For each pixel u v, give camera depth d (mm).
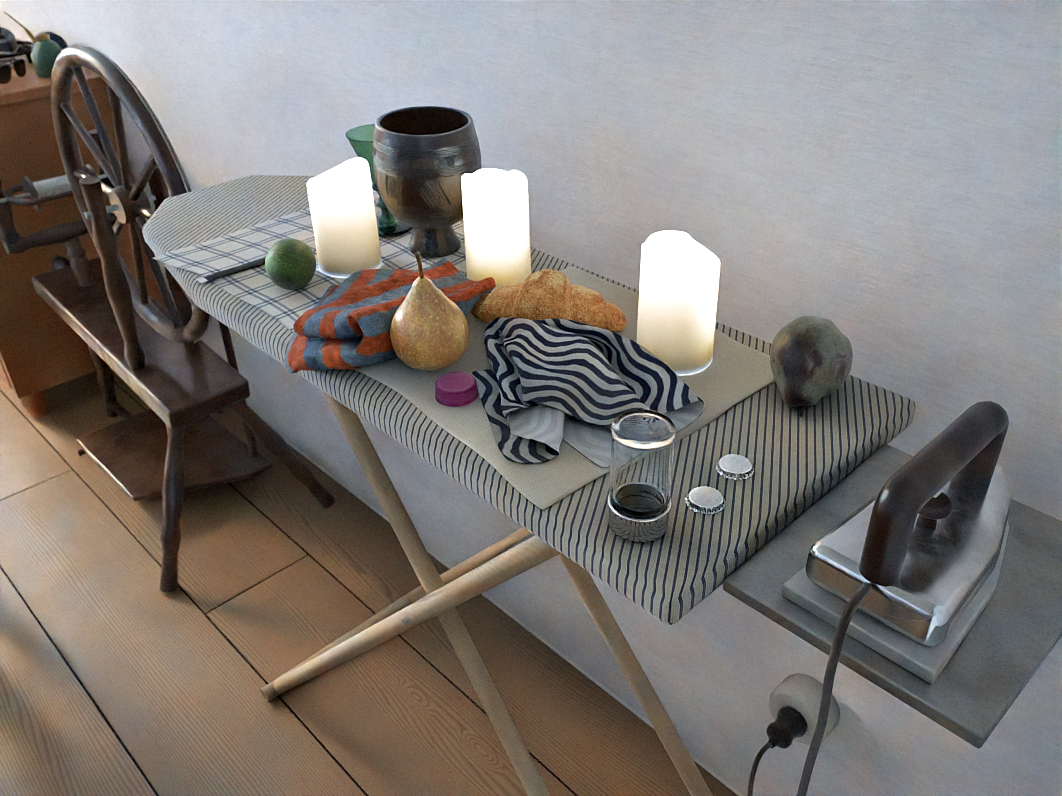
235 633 1739
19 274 2195
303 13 1461
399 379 881
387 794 1449
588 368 848
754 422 808
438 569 1872
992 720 566
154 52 1922
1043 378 827
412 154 1014
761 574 674
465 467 768
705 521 698
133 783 1479
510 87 1181
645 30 992
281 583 1848
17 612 1801
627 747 1511
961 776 1086
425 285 842
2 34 2203
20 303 2222
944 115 799
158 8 1827
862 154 867
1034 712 976
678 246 879
